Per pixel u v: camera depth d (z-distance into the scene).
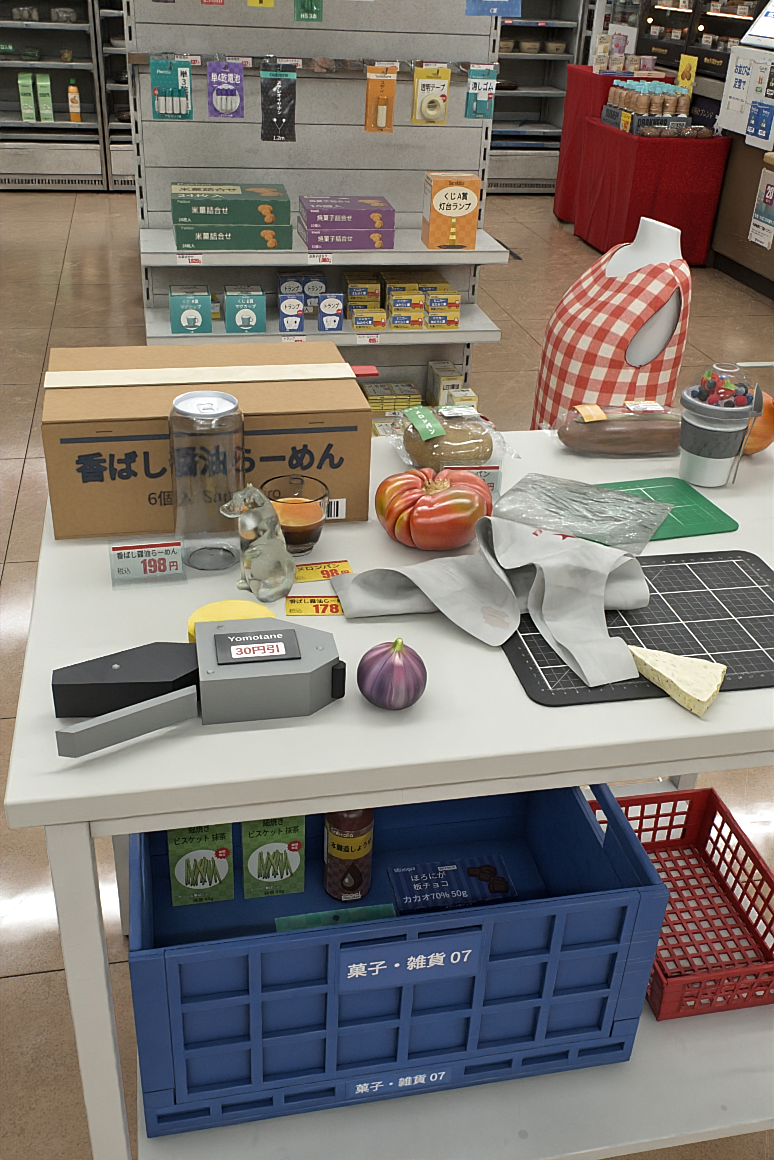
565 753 0.801
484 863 1.445
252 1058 1.083
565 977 1.131
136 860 1.090
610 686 0.863
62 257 4.907
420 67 2.626
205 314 2.634
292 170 2.720
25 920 1.590
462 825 1.474
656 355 2.599
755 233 4.826
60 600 0.945
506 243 5.538
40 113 5.976
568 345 2.633
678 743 0.819
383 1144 1.126
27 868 1.679
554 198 6.111
